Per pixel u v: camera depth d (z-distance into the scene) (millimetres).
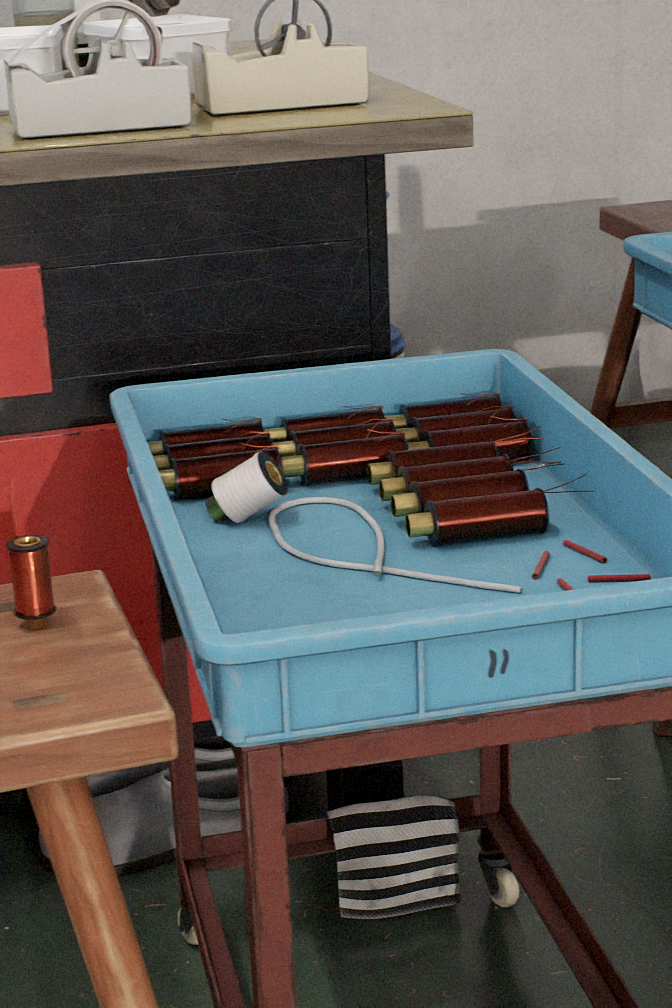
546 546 1318
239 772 1088
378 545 1322
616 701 1113
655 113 2998
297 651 1027
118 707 1034
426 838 1676
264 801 1080
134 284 1586
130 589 1667
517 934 1679
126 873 1804
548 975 1616
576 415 1398
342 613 1217
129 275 1582
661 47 2960
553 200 3003
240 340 1631
